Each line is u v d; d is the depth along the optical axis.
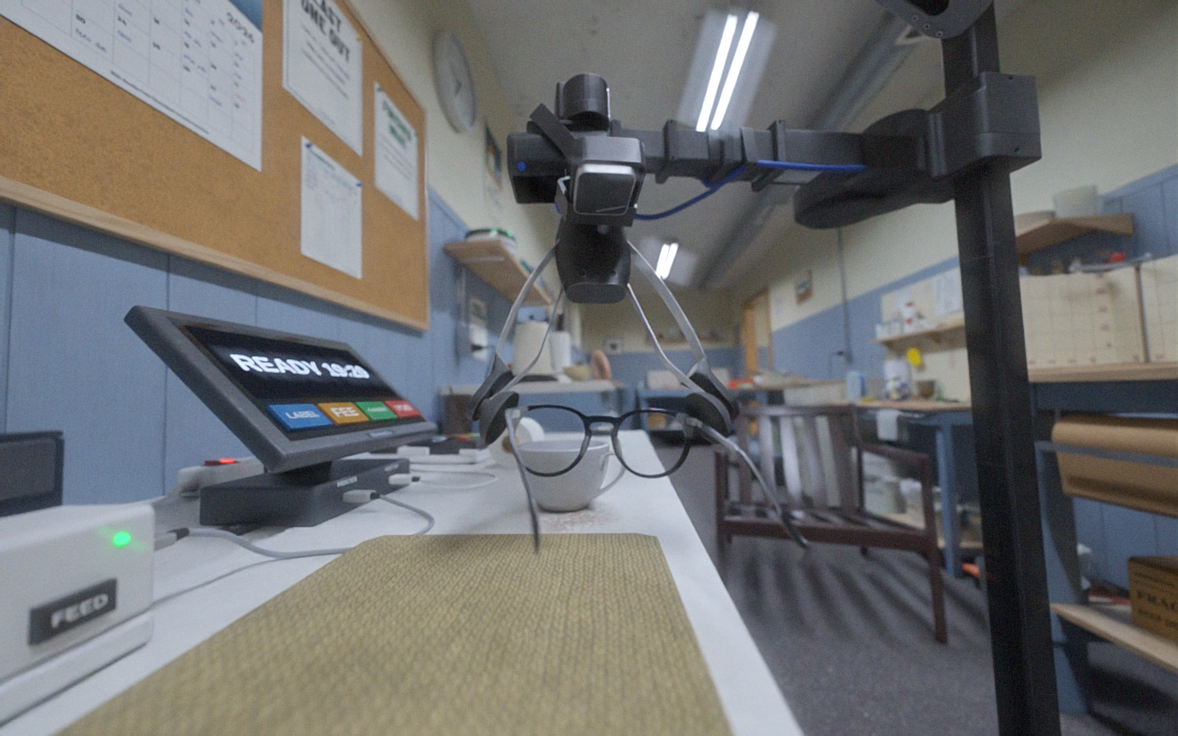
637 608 0.203
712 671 0.163
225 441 0.604
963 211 0.492
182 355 0.336
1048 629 0.444
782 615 1.559
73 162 0.435
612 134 0.452
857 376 2.571
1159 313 1.034
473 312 1.627
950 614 1.531
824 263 3.578
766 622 1.516
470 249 1.386
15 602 0.148
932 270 2.347
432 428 0.566
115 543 0.179
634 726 0.131
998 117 0.452
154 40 0.515
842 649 1.347
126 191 0.481
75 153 0.437
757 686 0.154
